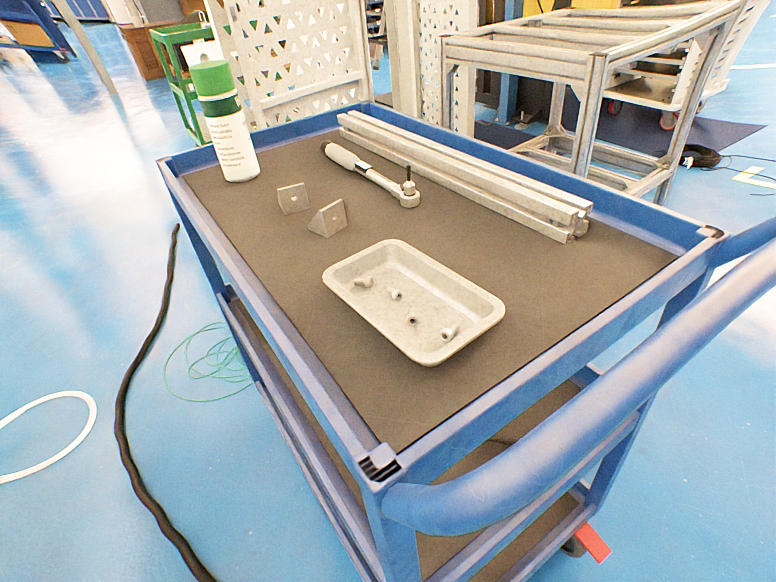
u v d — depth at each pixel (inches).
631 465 45.45
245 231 25.85
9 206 111.81
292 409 31.18
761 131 110.24
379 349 17.37
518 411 14.68
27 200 114.45
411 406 15.12
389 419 14.78
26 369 64.35
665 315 22.69
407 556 15.05
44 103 200.89
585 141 53.91
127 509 46.14
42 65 278.36
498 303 17.21
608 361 56.65
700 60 66.99
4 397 60.49
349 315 19.14
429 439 12.53
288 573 40.09
